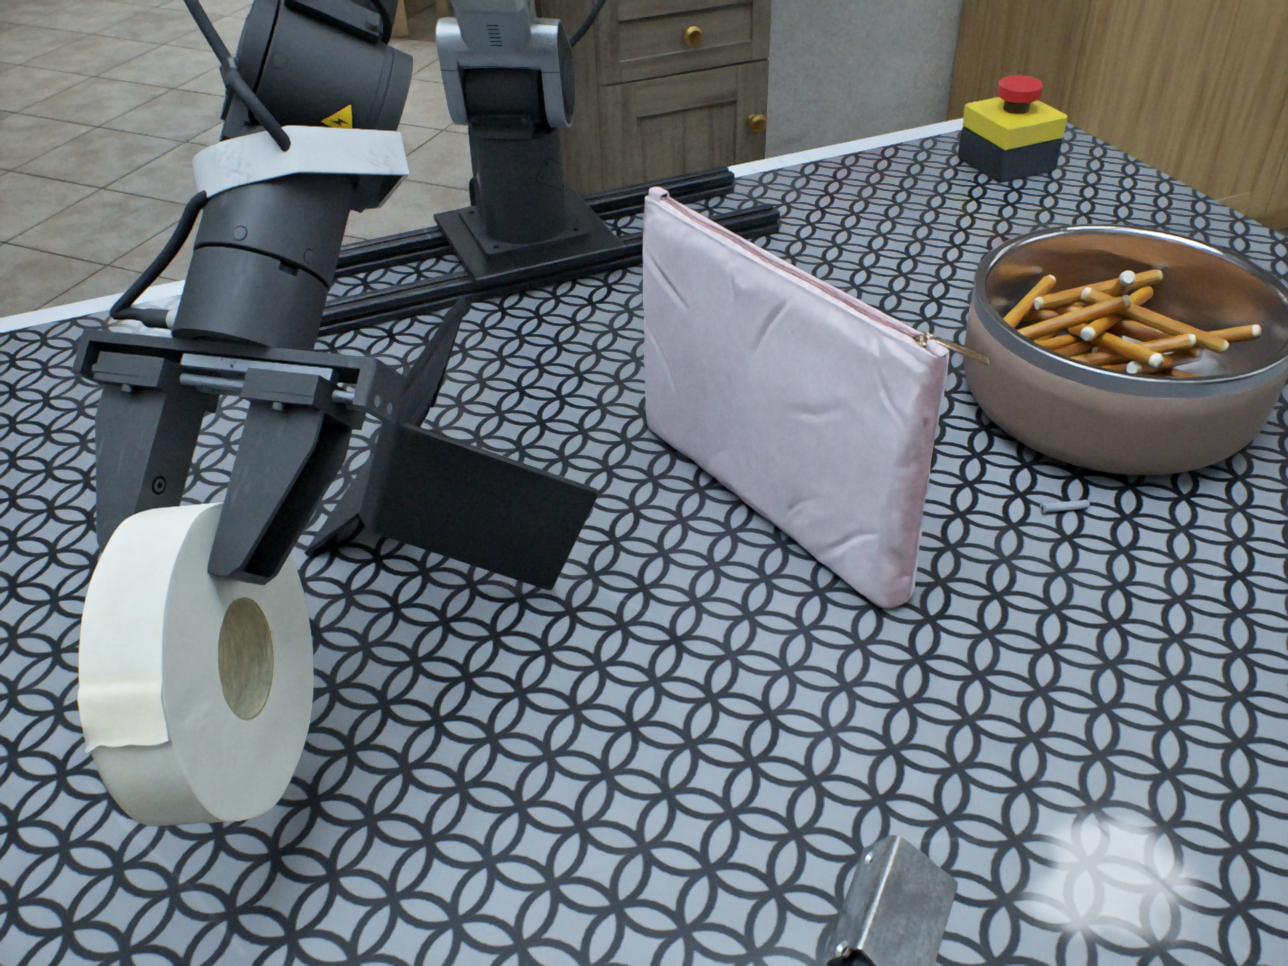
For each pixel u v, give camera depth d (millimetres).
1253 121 2368
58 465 776
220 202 474
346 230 2802
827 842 537
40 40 3983
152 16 4164
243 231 468
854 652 628
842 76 2394
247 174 471
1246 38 2229
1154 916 504
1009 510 717
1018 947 495
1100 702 597
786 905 512
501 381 842
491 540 646
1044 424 722
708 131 2007
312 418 457
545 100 867
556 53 839
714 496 734
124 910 518
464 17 817
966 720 590
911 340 555
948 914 505
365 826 549
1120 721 588
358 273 973
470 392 832
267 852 540
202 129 3324
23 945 506
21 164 3160
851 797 556
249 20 483
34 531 723
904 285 937
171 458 488
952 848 533
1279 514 708
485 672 623
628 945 499
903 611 652
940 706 598
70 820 556
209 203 480
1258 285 767
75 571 693
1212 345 765
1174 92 2241
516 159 898
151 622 421
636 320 904
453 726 595
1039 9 2178
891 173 1104
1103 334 775
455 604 664
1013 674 614
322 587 678
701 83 1941
